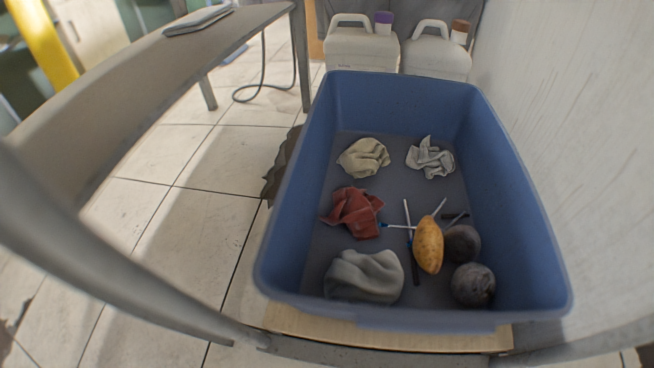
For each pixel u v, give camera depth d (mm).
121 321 435
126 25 1602
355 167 512
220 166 766
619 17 156
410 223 445
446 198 474
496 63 510
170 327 248
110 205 676
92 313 439
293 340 400
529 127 389
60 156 193
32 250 102
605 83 201
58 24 790
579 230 248
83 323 418
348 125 641
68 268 130
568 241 266
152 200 683
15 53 796
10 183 52
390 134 633
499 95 505
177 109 1055
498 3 462
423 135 616
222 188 702
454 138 590
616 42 171
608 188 203
